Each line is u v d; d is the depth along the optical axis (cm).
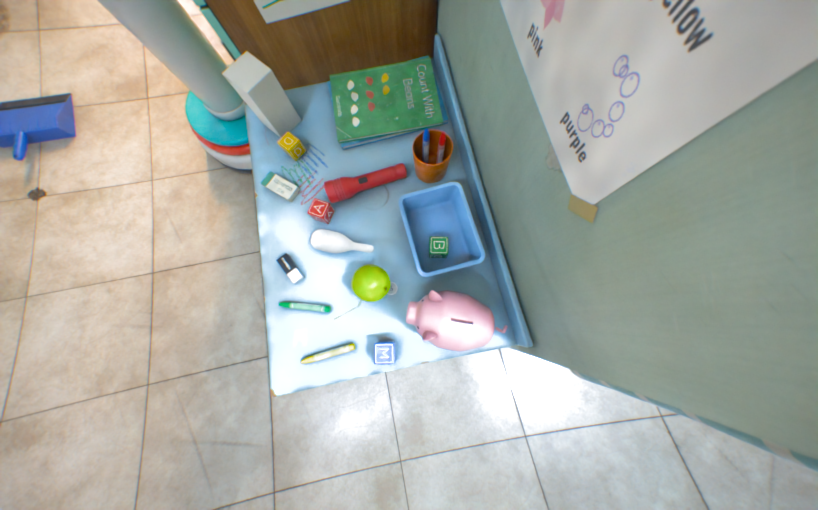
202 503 83.7
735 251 15.0
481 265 48.6
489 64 37.6
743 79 13.5
